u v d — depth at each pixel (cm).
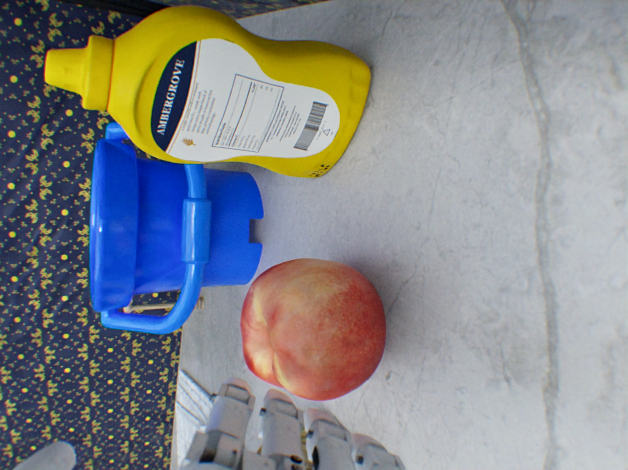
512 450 17.0
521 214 17.3
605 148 14.2
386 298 24.8
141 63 19.4
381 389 24.8
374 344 21.3
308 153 27.5
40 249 52.1
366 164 26.7
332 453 13.0
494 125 18.5
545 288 16.2
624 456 12.9
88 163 51.4
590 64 14.6
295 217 34.8
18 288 52.3
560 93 15.7
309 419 16.4
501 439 17.5
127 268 32.6
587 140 14.8
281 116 24.6
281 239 36.9
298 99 24.4
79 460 67.2
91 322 59.5
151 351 66.6
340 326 19.9
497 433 17.7
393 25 24.6
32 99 45.4
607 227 14.1
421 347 22.2
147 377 68.1
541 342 16.2
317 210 31.8
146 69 19.5
